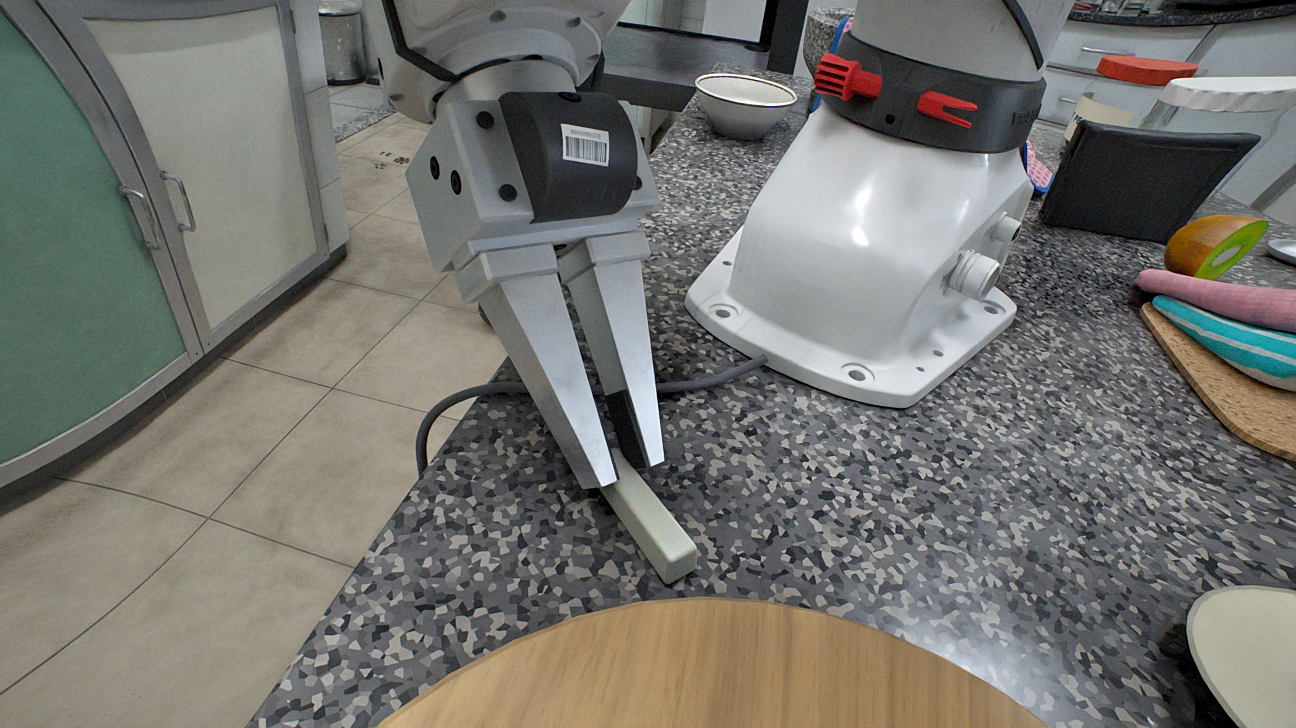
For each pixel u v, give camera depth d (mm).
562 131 218
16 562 1078
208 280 1392
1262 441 335
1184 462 321
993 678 217
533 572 232
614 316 260
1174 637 238
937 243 323
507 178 226
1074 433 330
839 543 258
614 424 268
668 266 421
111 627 997
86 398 1177
